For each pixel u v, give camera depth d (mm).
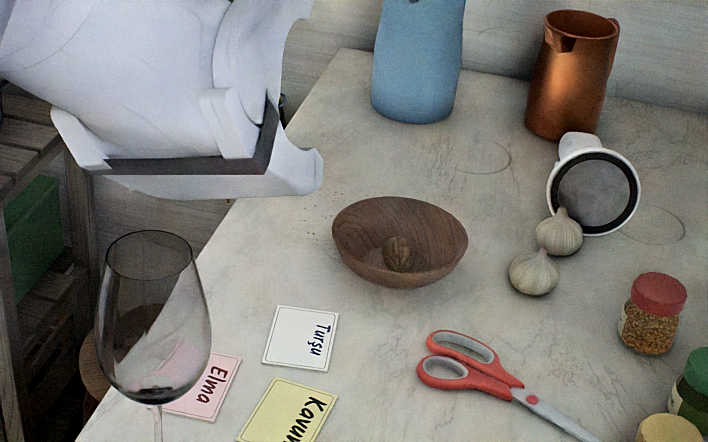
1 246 1503
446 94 1319
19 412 1671
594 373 947
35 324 1672
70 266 1920
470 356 937
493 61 1494
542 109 1307
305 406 877
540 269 1024
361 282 1036
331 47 1547
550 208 1133
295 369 919
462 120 1351
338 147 1263
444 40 1272
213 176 439
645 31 1414
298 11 460
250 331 957
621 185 1115
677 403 881
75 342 1976
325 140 1275
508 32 1465
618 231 1156
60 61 332
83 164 432
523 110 1391
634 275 1085
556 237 1084
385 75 1307
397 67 1288
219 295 999
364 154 1254
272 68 428
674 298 945
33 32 315
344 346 951
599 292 1054
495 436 868
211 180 446
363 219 1084
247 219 1114
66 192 1827
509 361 952
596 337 992
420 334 975
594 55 1256
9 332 1580
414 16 1252
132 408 859
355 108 1354
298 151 452
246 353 931
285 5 443
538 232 1101
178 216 1791
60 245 1826
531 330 993
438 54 1277
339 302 1005
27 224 1685
